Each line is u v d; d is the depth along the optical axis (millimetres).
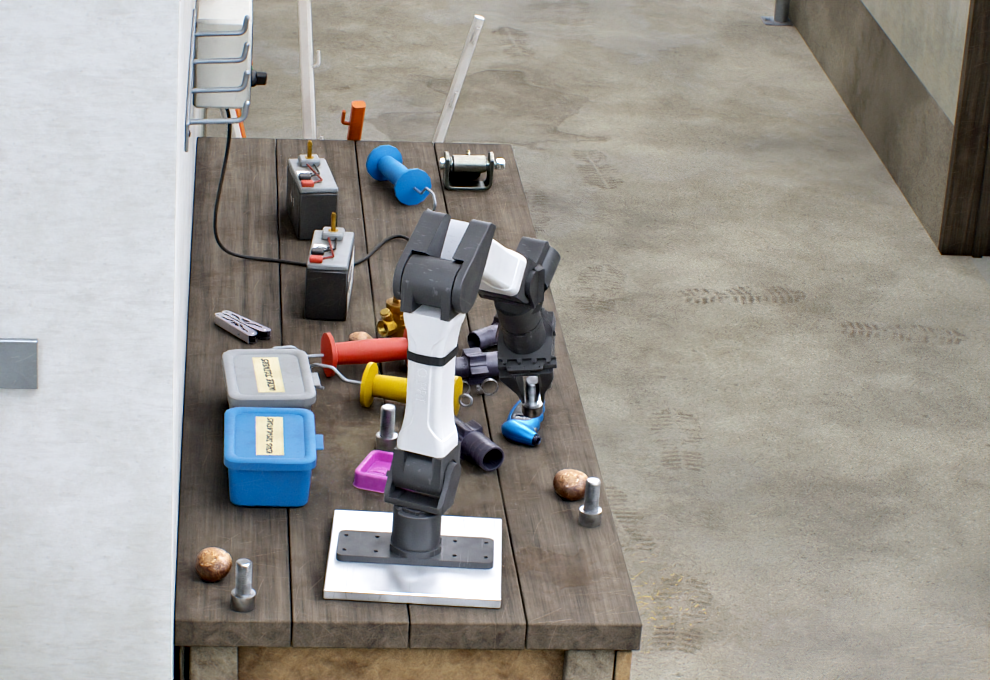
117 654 3130
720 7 8945
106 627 3113
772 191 7311
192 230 4491
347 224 4553
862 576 5290
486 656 3385
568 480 3640
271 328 4129
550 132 7656
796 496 5602
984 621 5146
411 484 3405
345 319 4168
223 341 4073
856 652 5010
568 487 3637
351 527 3507
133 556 3077
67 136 2860
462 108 7809
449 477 3393
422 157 4885
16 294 2931
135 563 3081
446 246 3355
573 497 3639
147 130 2865
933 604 5199
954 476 5732
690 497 5571
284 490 3563
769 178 7407
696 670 4918
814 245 6952
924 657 5005
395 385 3852
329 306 4157
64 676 3136
